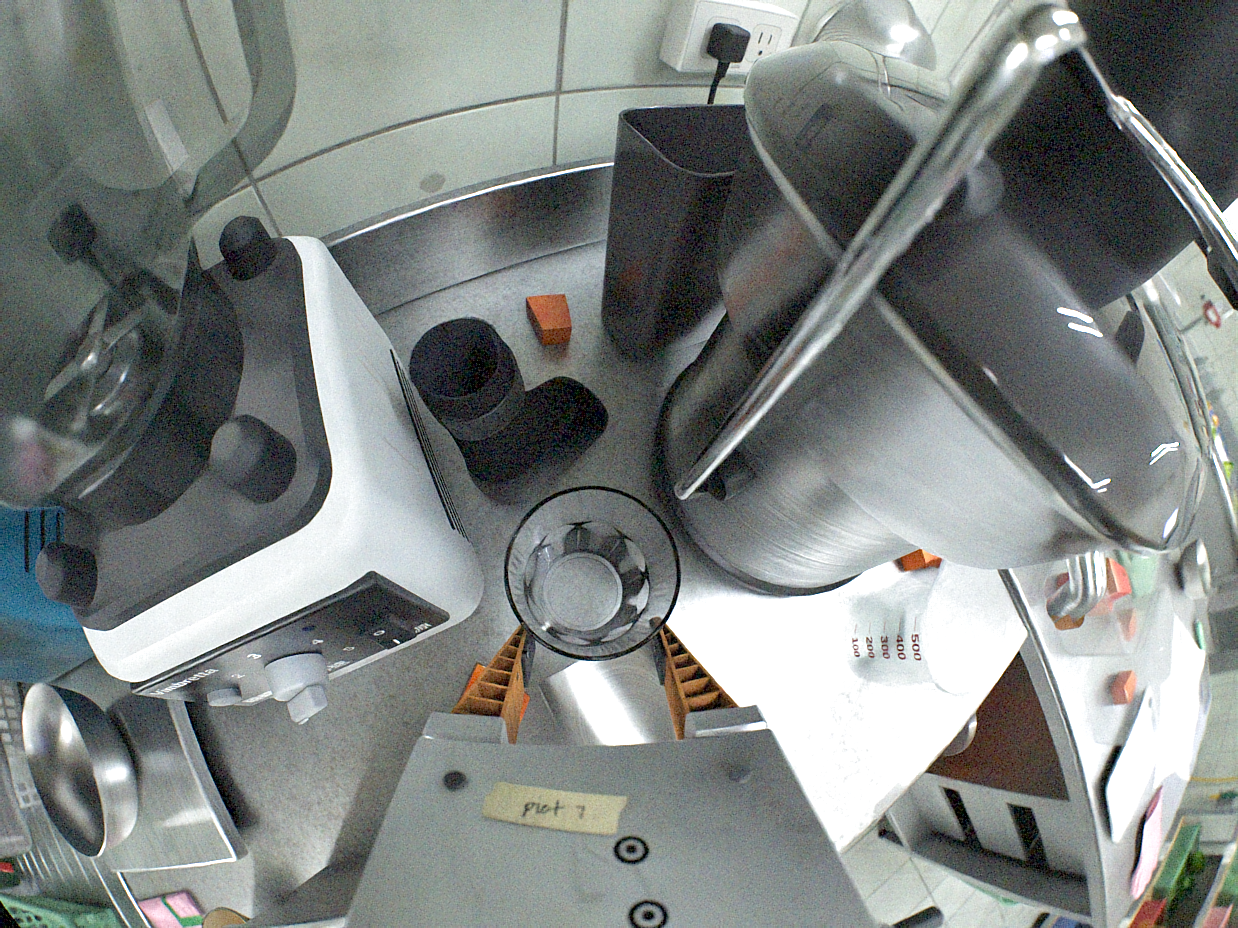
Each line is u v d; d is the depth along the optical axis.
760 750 0.105
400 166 0.276
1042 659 0.346
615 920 0.055
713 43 0.257
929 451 0.098
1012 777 0.451
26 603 0.079
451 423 0.188
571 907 0.057
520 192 0.337
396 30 0.178
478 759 0.098
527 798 0.087
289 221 0.254
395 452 0.188
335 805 0.205
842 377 0.111
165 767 0.148
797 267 0.108
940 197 0.051
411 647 0.267
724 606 0.316
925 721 0.296
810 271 0.104
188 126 0.137
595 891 0.062
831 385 0.116
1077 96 0.059
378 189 0.282
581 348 0.386
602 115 0.328
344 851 0.189
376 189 0.281
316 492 0.124
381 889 0.052
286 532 0.120
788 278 0.114
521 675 0.167
